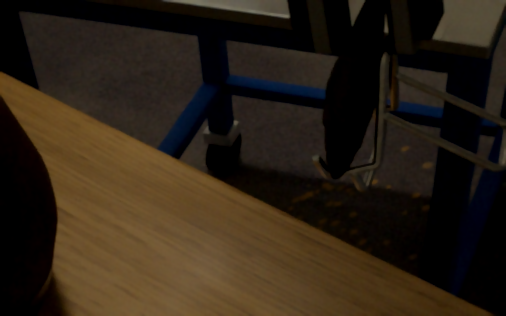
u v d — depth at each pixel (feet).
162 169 1.950
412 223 5.156
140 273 1.781
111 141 2.006
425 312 1.705
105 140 2.008
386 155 5.486
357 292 1.739
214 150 5.278
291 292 1.744
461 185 3.050
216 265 1.789
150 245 1.824
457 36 2.647
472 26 2.674
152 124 5.702
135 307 1.731
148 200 1.897
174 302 1.736
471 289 4.861
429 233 3.262
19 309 1.631
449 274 3.400
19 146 1.492
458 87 2.754
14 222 1.486
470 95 2.765
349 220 5.183
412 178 5.366
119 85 5.933
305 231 1.835
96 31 6.282
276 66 6.004
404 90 5.831
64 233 1.848
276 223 1.850
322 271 1.772
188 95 5.856
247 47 6.130
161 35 6.233
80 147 1.997
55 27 6.324
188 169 1.948
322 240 1.820
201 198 1.897
